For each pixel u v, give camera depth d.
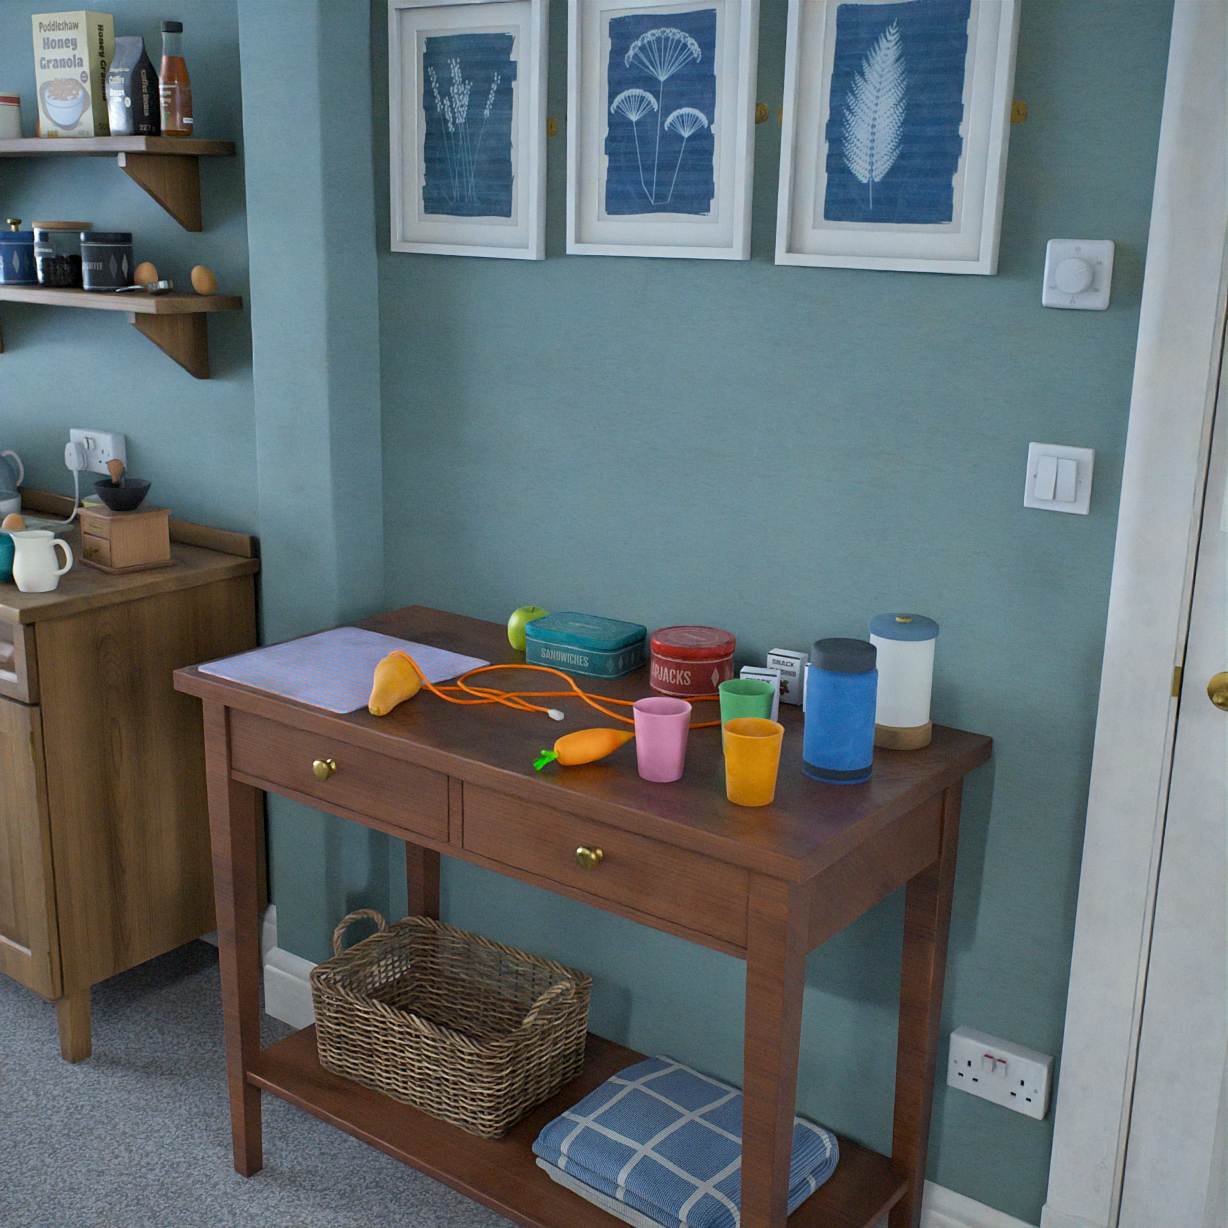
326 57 2.465
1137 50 1.810
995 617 2.060
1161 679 1.926
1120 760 1.973
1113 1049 2.064
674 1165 2.076
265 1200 2.456
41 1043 2.900
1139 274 1.858
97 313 3.139
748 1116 1.820
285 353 2.640
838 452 2.156
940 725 2.113
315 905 2.889
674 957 2.527
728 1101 2.241
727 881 1.775
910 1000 2.154
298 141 2.520
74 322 3.193
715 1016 2.497
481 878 2.772
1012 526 2.020
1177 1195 2.066
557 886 1.944
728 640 2.230
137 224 3.005
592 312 2.371
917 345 2.052
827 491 2.179
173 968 3.192
